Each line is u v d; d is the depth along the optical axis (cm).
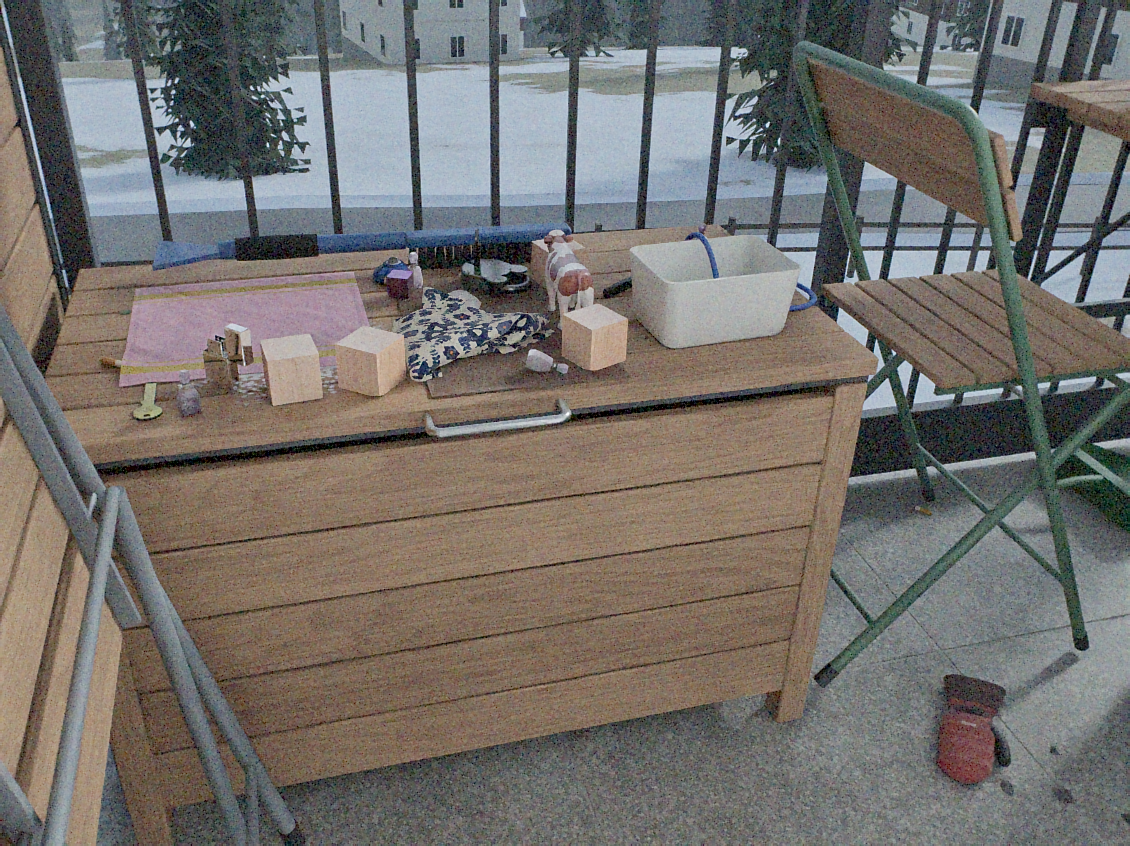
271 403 103.2
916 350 136.3
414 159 143.3
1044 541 181.7
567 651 125.6
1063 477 198.5
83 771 70.4
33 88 125.1
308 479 104.0
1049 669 153.6
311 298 125.8
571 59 142.4
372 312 122.9
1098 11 157.8
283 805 110.4
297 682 116.6
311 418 100.8
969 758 135.0
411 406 103.4
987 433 199.8
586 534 117.4
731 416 114.7
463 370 109.9
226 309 122.3
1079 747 140.5
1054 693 149.3
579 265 116.4
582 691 129.7
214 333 116.5
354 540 109.2
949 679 148.4
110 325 117.9
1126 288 191.7
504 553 115.5
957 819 129.7
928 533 182.8
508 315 119.5
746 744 139.5
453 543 112.9
